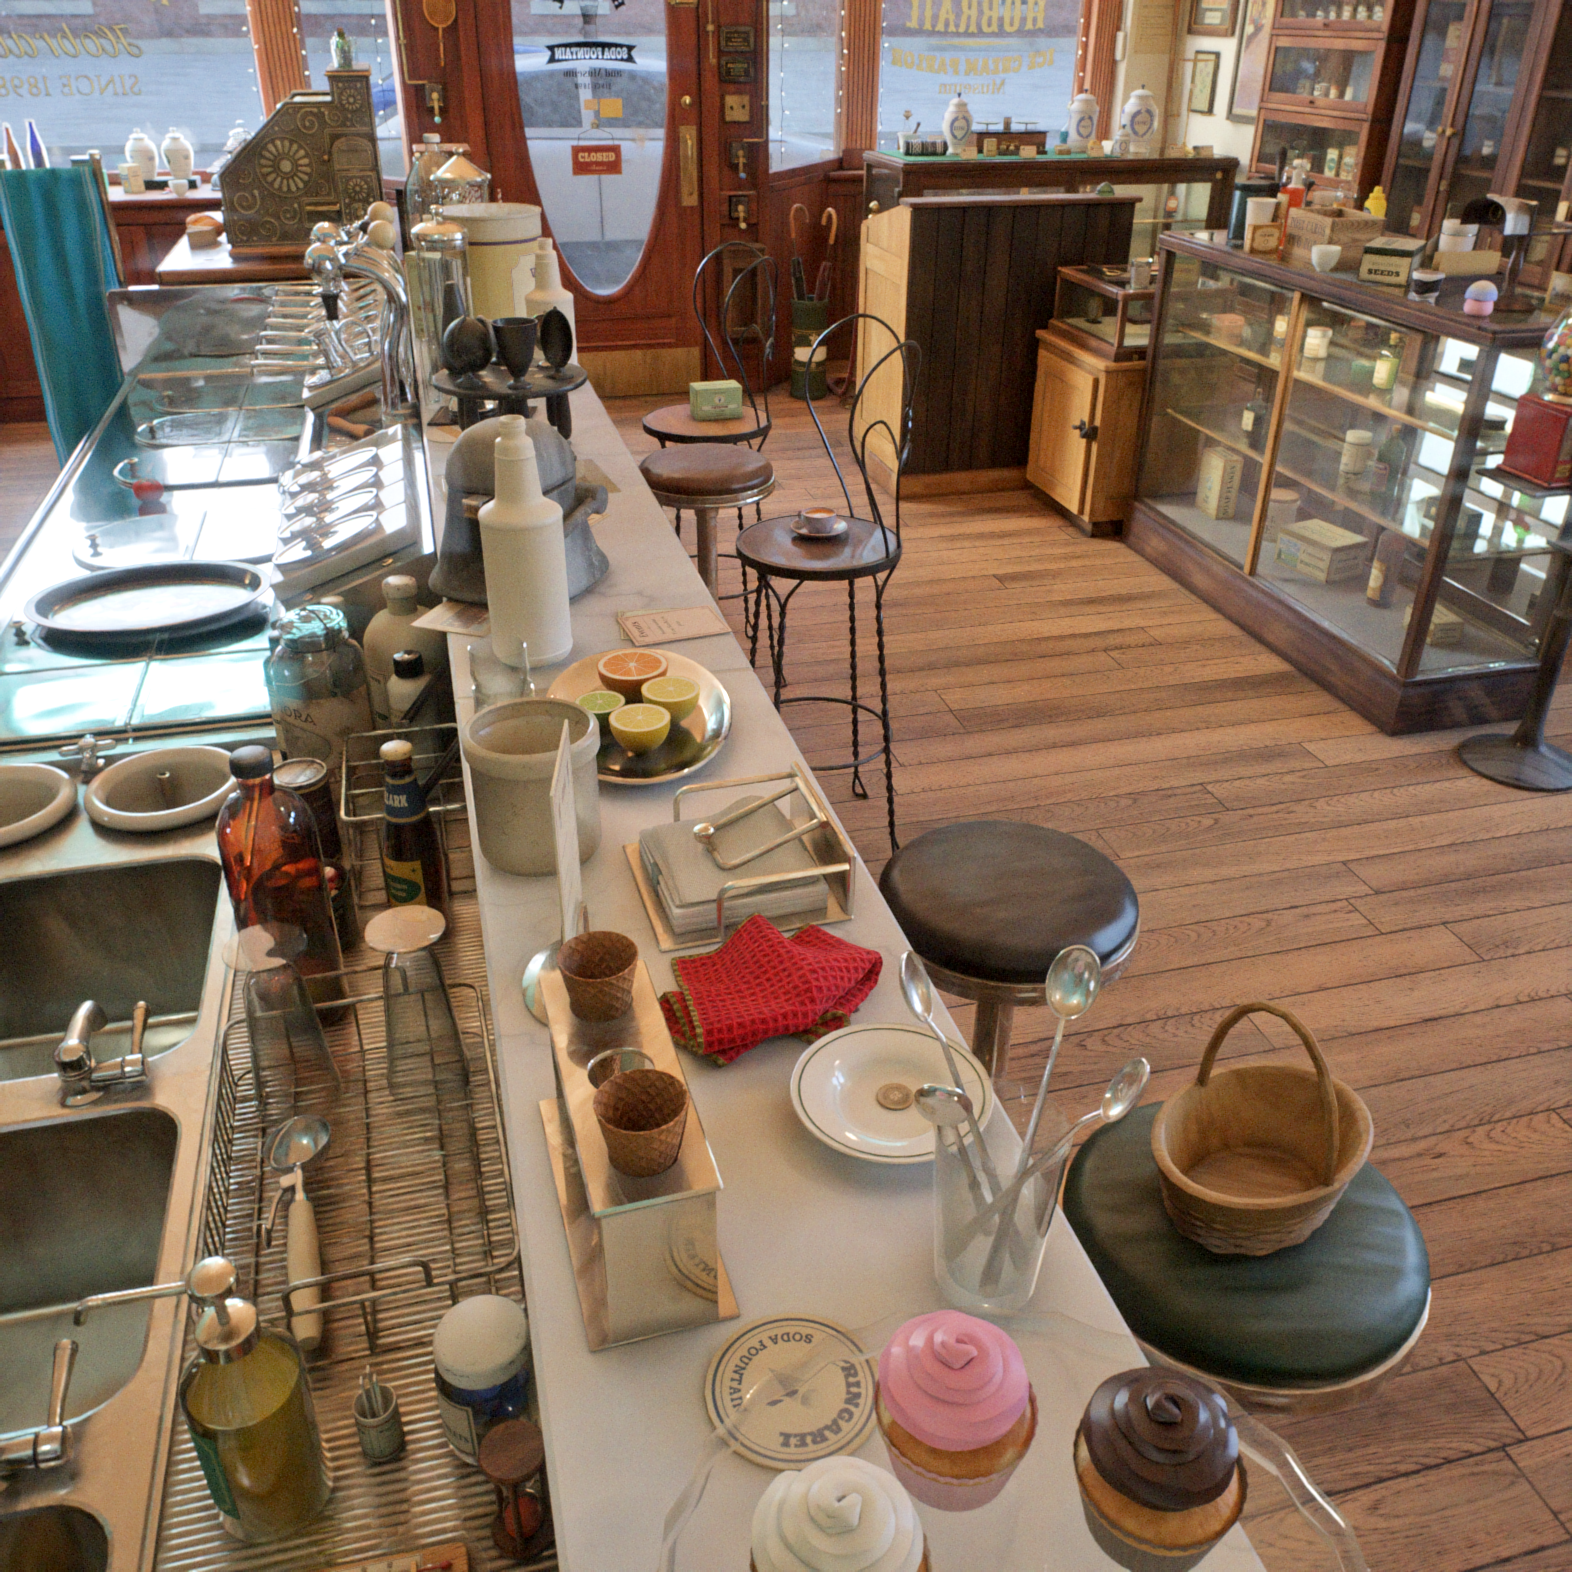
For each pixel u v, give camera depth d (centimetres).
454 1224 116.0
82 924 166.8
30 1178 129.1
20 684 199.3
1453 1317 204.0
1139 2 701.9
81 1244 134.2
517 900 109.4
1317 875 308.1
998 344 518.1
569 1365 72.1
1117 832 323.6
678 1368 72.0
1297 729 370.3
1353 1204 122.3
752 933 100.8
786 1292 76.3
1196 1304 113.5
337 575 188.1
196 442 310.5
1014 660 407.9
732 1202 82.0
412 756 163.5
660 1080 71.8
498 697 141.2
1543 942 286.4
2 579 238.5
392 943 150.5
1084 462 489.6
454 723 170.3
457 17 572.9
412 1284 101.0
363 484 206.4
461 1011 140.4
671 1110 71.9
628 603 163.5
